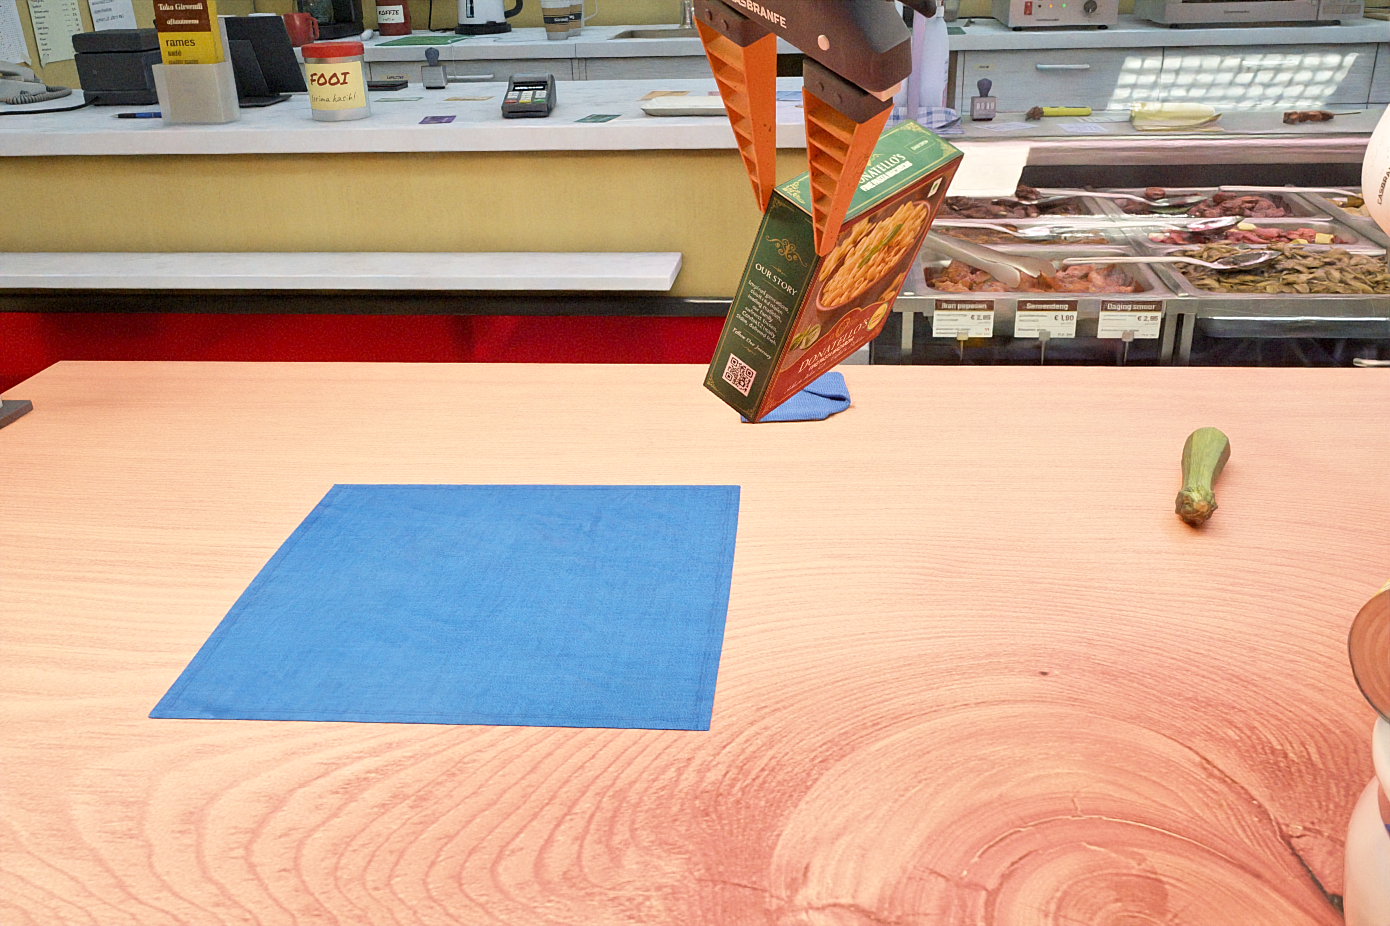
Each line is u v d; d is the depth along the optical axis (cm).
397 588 95.2
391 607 92.5
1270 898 62.8
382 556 100.2
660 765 74.3
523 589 94.5
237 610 92.8
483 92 246.6
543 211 210.1
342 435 125.2
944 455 116.1
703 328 214.5
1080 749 74.5
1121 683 80.8
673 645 86.5
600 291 214.6
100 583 97.6
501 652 86.3
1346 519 101.5
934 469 113.2
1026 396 129.7
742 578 95.3
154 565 100.1
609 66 354.9
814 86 48.9
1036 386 132.4
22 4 304.4
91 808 72.1
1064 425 122.0
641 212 208.2
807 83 49.2
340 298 218.6
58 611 93.6
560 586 94.7
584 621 89.8
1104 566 95.4
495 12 389.9
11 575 99.3
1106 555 97.0
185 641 89.1
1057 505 105.5
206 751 76.9
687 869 66.0
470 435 124.2
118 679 84.7
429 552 100.6
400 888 65.3
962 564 96.3
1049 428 121.4
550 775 73.7
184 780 74.3
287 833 69.6
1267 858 65.5
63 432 128.3
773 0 47.5
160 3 209.5
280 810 71.4
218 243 219.4
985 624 88.0
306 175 212.4
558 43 351.7
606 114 210.6
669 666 84.0
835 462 115.3
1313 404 125.3
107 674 85.3
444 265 206.1
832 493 109.0
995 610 89.8
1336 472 110.0
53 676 85.3
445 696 81.5
